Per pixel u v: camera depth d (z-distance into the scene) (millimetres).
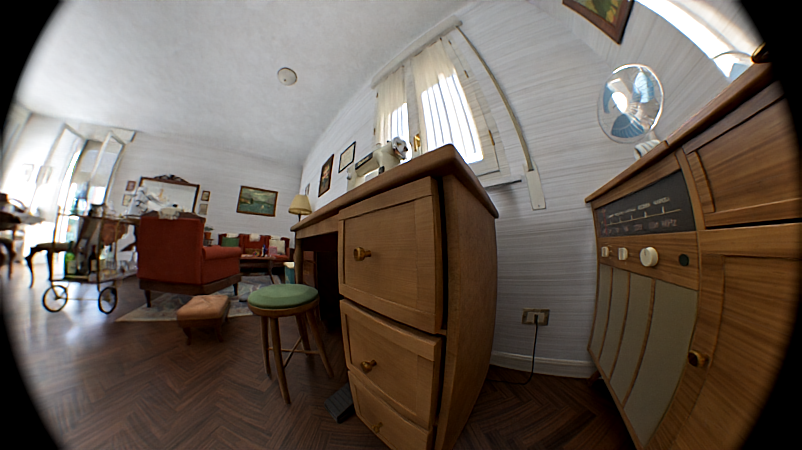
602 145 298
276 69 1166
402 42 1141
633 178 130
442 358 161
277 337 372
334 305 964
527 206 547
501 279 598
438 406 149
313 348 693
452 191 168
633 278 139
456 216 163
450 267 162
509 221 599
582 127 349
